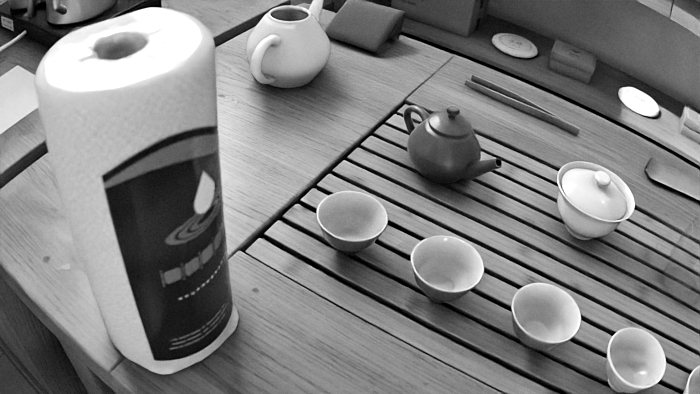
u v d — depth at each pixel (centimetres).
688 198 68.7
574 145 73.9
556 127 76.7
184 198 33.9
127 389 42.4
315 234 58.1
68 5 76.5
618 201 57.1
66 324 45.8
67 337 45.5
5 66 78.2
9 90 72.6
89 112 27.3
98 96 27.1
